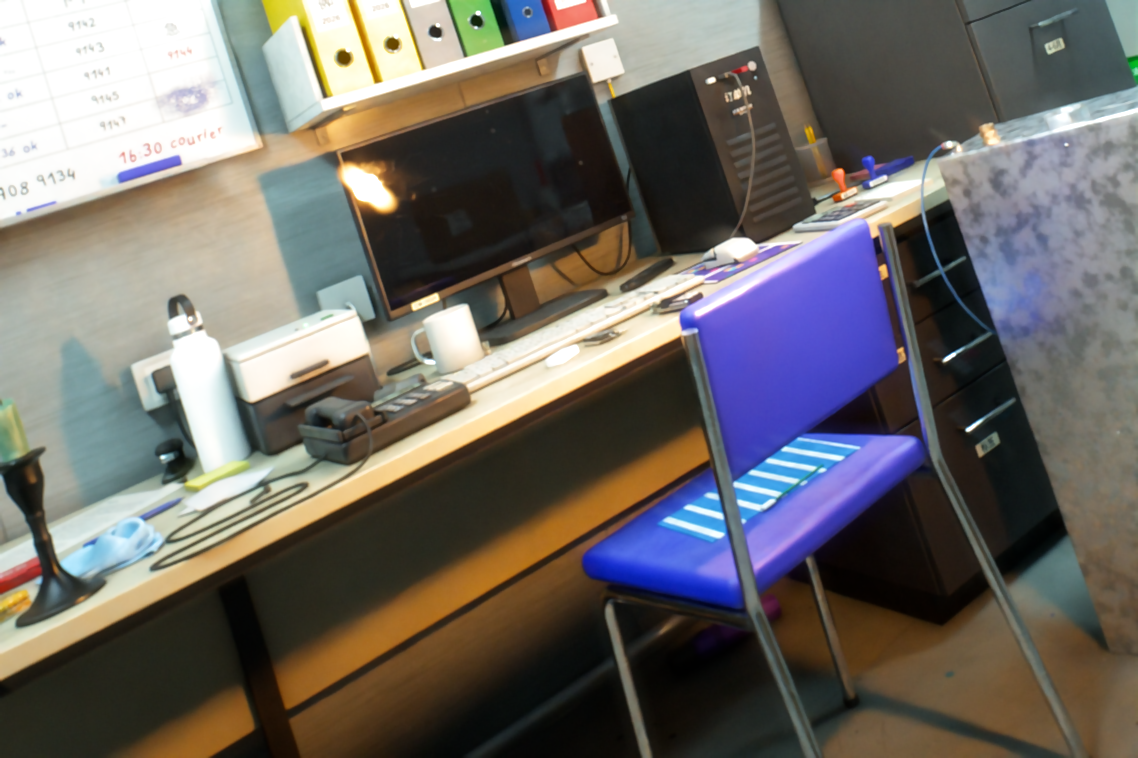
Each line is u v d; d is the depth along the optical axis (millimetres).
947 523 2068
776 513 1575
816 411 1523
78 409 1957
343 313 1882
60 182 2009
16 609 1371
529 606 2282
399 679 2126
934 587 2054
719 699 2099
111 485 1957
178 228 2103
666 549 1584
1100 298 1751
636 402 2426
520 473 2261
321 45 2036
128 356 2014
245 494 1583
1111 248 1729
